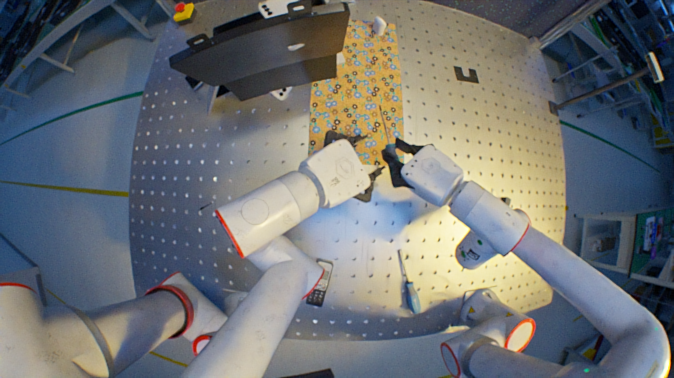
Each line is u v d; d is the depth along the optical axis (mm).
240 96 567
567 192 1435
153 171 592
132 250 582
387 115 594
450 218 587
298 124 596
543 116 600
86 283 1399
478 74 604
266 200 290
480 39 610
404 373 1381
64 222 1422
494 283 578
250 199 287
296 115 597
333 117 594
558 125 599
